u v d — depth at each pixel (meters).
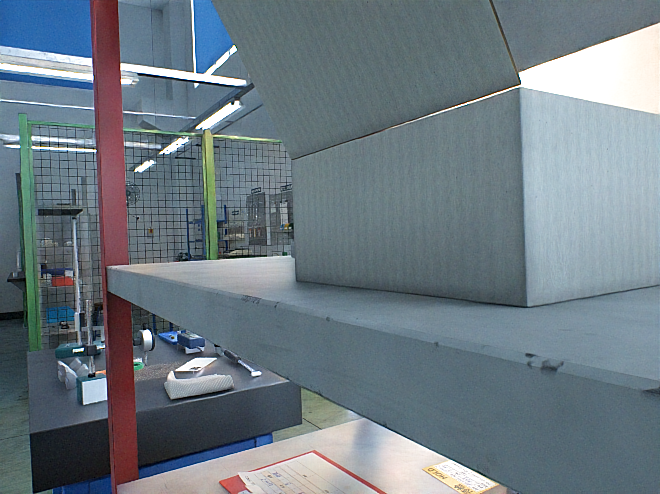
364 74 0.242
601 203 0.211
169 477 0.741
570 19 0.624
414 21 0.203
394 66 0.225
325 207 0.304
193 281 0.373
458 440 0.135
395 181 0.246
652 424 0.092
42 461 0.975
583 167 0.204
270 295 0.260
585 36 0.609
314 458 0.779
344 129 0.277
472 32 0.186
